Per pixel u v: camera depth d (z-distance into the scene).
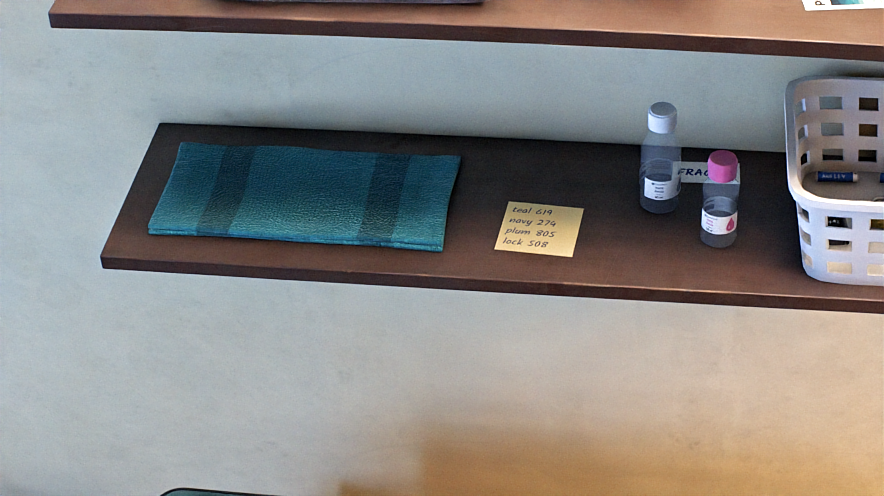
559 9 1.527
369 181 1.812
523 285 1.697
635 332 2.027
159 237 1.769
